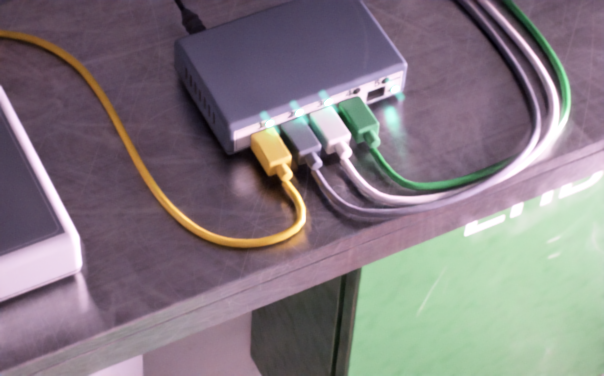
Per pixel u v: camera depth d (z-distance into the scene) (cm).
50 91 92.2
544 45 95.5
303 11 93.0
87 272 84.7
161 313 83.7
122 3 96.6
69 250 82.2
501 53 95.5
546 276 122.6
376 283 111.1
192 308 84.7
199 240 86.3
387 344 118.6
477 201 90.5
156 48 94.6
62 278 84.4
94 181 88.4
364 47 91.5
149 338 84.9
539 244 118.2
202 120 91.4
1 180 83.8
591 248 122.7
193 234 86.5
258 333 136.8
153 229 86.6
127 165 89.2
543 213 115.0
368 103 91.9
